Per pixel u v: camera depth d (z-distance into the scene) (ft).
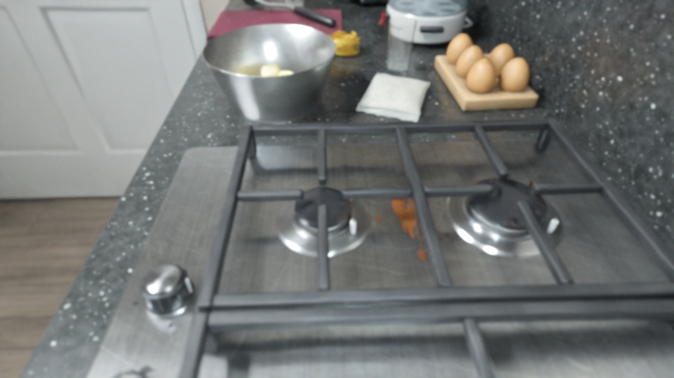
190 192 1.560
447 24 2.599
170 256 1.319
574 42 1.903
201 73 2.406
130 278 1.255
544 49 2.154
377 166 1.687
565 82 1.975
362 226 1.408
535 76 2.247
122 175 5.753
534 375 1.029
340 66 2.488
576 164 1.518
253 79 1.763
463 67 2.155
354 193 1.356
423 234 1.232
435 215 1.464
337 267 1.284
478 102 2.035
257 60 2.292
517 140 1.869
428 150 1.775
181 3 4.291
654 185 1.468
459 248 1.346
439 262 1.127
